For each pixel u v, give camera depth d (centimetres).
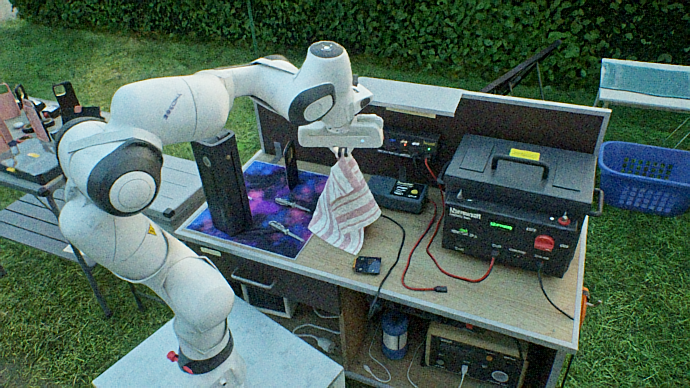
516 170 122.9
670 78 227.3
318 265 133.2
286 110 98.7
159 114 77.7
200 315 93.7
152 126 77.7
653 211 251.4
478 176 121.8
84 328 214.5
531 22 339.2
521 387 145.8
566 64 348.4
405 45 389.9
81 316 220.0
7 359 204.0
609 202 259.2
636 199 263.0
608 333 197.6
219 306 95.0
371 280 127.8
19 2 539.9
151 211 173.1
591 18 327.9
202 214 153.5
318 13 399.8
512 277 126.1
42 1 531.6
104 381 123.3
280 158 176.9
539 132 133.6
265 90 102.4
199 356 109.5
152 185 75.9
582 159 124.6
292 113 98.4
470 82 378.3
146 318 217.0
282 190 161.3
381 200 149.3
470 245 126.8
